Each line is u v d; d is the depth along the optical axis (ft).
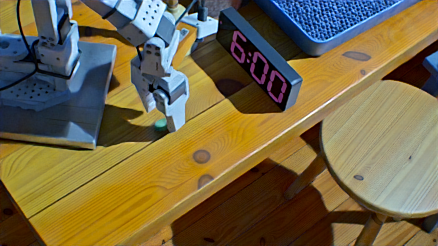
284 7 3.160
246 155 2.724
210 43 3.060
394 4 3.144
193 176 2.641
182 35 2.509
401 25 3.272
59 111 2.685
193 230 5.103
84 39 2.998
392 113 4.102
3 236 4.893
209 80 2.932
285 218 5.247
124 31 2.213
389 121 4.063
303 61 3.056
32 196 2.511
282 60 2.773
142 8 2.203
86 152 2.652
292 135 2.908
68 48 2.464
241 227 5.160
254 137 2.780
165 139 2.728
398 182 3.808
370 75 3.065
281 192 5.381
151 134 2.735
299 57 3.068
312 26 3.132
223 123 2.805
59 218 2.470
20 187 2.527
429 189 3.801
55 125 2.643
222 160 2.698
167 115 2.544
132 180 2.601
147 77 2.476
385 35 3.217
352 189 3.751
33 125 2.632
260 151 2.768
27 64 2.563
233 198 5.303
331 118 4.028
